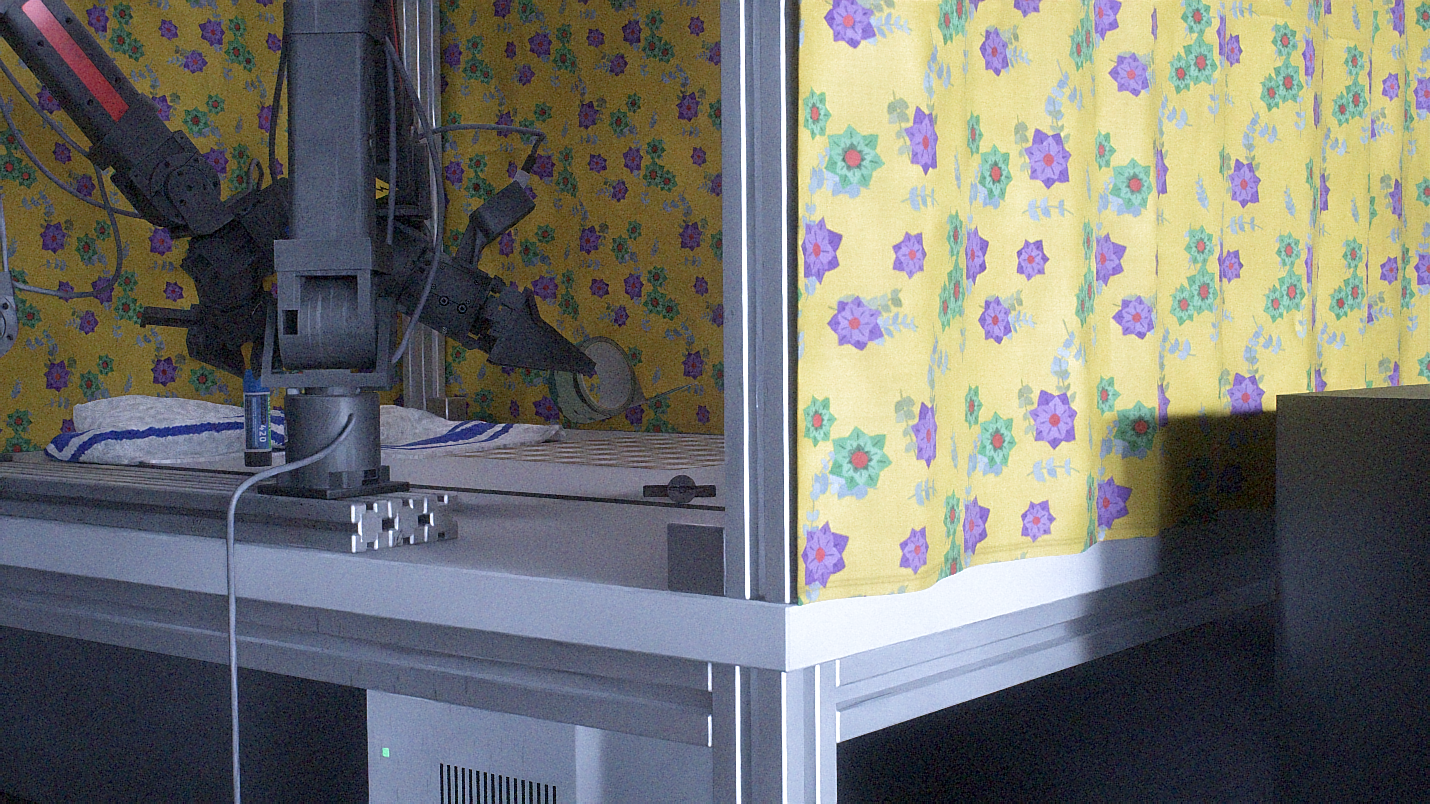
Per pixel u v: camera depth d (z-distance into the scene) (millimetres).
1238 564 1411
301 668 1196
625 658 1028
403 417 2120
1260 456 1373
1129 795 2077
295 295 1225
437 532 1219
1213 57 1275
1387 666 1052
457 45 2476
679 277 2273
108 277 2163
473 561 1124
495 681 1091
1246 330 1365
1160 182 1241
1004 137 1092
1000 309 1093
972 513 1079
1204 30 1269
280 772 3082
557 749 1763
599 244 2340
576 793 1751
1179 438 1263
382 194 1452
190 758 3247
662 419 2293
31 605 1388
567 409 1492
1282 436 1093
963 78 1041
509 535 1253
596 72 2329
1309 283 1410
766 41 940
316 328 1226
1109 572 1223
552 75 2387
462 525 1314
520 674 1092
